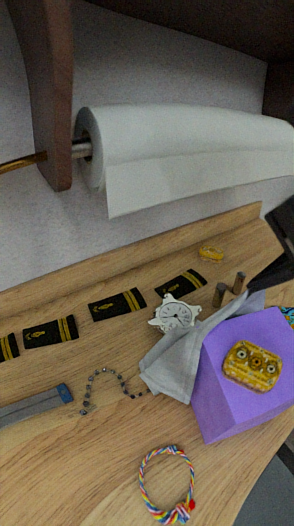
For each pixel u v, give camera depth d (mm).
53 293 454
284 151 400
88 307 449
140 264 554
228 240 645
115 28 260
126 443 251
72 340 389
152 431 267
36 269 422
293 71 407
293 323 395
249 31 290
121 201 265
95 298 471
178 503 196
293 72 408
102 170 234
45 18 112
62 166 203
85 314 438
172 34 305
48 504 195
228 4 230
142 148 239
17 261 390
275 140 361
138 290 480
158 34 294
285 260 215
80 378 332
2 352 342
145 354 374
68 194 386
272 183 739
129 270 541
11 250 373
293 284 502
